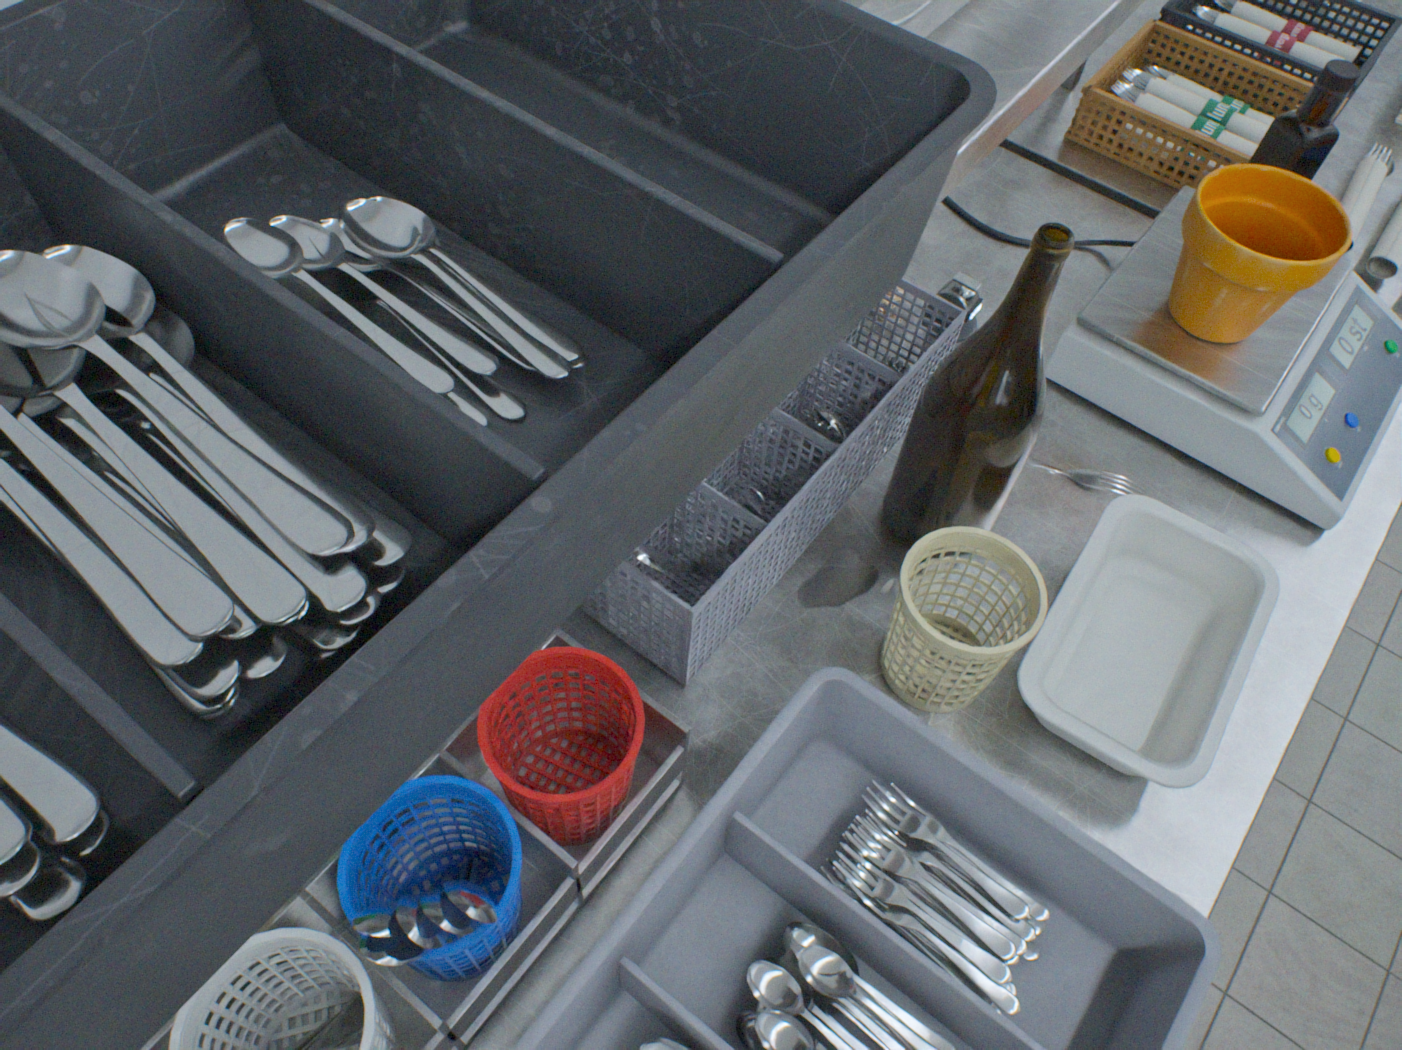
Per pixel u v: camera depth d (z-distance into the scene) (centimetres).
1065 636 93.0
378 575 37.2
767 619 94.0
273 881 30.1
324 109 49.5
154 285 42.0
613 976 72.0
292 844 29.6
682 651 84.9
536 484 31.2
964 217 126.7
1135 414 107.4
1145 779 87.2
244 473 36.0
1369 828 179.7
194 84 48.4
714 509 87.9
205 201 49.9
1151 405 105.4
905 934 77.0
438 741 34.6
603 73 54.9
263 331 37.4
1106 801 85.9
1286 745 89.6
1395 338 112.3
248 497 35.7
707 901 79.3
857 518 100.8
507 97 55.8
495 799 68.5
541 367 42.9
